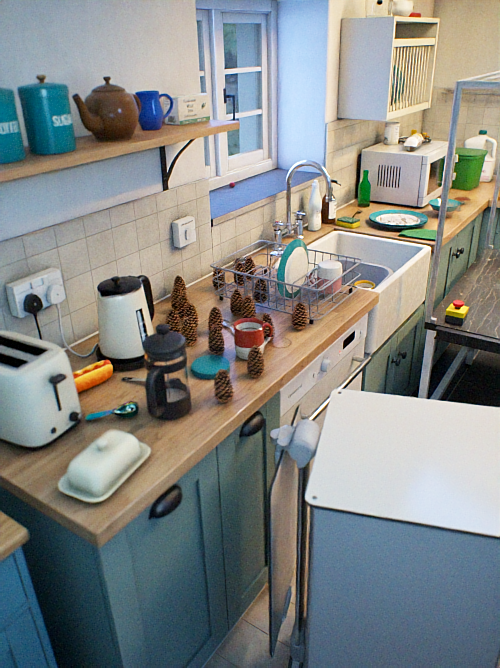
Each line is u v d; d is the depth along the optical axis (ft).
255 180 8.627
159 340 4.210
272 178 8.724
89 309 5.569
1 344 4.380
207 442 4.163
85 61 4.872
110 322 4.903
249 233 7.587
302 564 4.879
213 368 4.942
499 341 6.786
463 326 7.135
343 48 8.394
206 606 5.008
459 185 10.623
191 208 6.474
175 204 6.233
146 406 4.550
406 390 8.770
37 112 4.076
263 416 4.967
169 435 4.208
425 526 3.546
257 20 8.168
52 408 4.043
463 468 3.979
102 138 4.732
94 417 4.371
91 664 4.459
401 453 4.140
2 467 3.928
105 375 4.829
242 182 8.527
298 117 8.851
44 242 4.948
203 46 7.393
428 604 3.936
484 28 10.740
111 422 4.369
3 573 3.549
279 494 4.311
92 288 5.535
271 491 3.968
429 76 9.639
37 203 4.826
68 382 4.145
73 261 5.262
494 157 11.074
